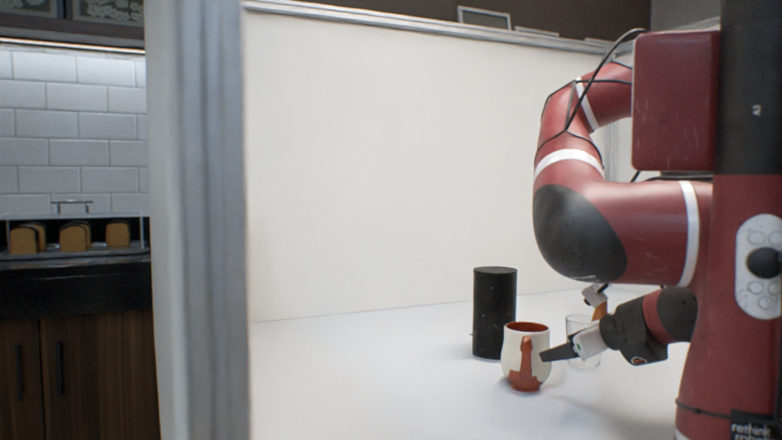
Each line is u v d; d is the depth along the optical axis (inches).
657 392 41.35
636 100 25.89
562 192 28.67
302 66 62.08
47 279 57.78
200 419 10.42
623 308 35.09
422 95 68.51
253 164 60.65
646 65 25.58
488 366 47.40
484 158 72.91
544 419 36.77
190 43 9.87
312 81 62.68
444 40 69.21
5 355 57.66
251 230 61.08
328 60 63.26
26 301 57.10
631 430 35.05
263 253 61.81
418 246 69.81
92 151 81.07
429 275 70.77
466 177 71.98
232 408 10.66
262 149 60.93
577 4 118.45
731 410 23.04
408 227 69.03
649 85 25.59
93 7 76.51
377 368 46.91
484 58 71.81
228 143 10.28
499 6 109.89
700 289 26.20
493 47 72.25
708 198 25.93
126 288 61.15
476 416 37.29
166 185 10.50
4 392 57.86
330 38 63.17
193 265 10.18
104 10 77.06
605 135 81.35
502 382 43.61
